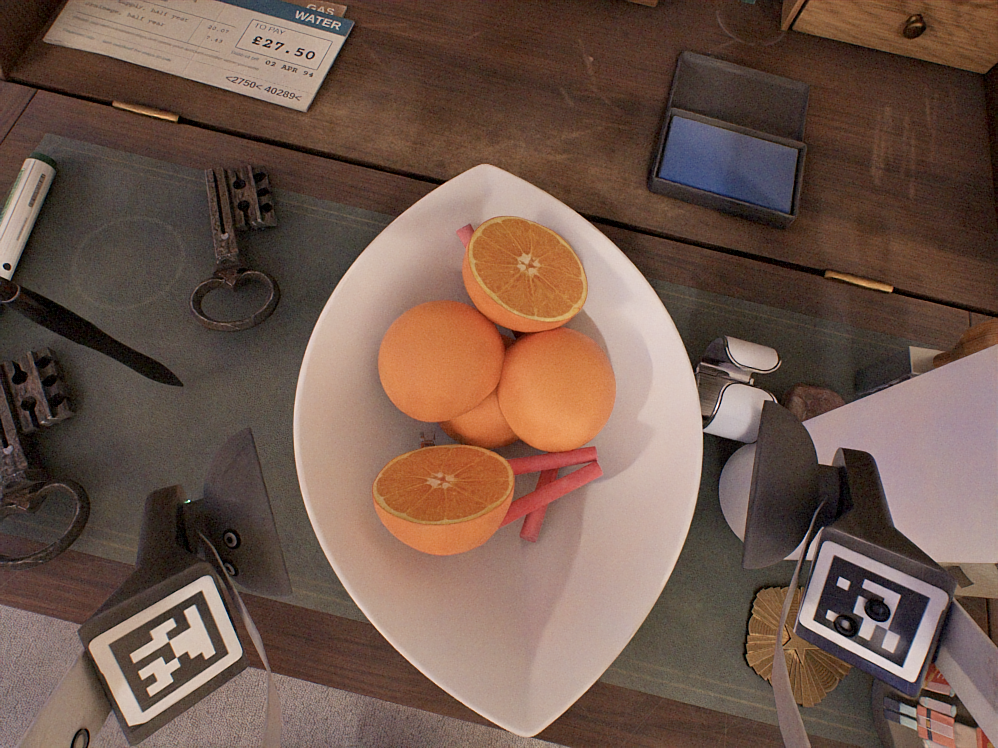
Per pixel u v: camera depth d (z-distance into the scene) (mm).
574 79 439
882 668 91
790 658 306
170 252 364
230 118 403
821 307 384
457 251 327
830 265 396
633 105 434
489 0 461
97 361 337
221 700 923
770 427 114
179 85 410
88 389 331
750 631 310
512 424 291
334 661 293
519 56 443
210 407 332
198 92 409
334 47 427
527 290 283
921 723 266
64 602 294
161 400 332
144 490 314
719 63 446
